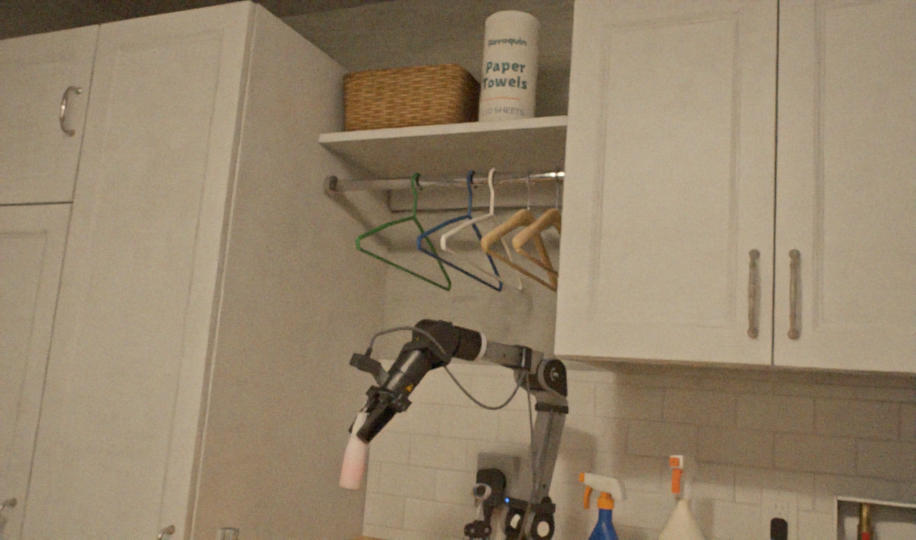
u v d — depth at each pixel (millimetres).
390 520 1995
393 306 2105
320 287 1854
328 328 1884
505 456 1863
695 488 1730
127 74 1745
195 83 1662
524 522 1458
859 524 1560
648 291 1392
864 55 1320
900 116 1283
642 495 1770
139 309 1615
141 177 1676
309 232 1814
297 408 1776
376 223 2081
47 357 1684
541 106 2037
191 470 1488
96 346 1643
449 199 2072
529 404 1520
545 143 1729
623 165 1449
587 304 1422
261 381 1664
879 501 1527
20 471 1655
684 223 1388
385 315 2110
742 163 1359
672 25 1457
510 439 1910
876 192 1277
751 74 1379
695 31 1439
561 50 2042
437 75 1790
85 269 1686
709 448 1732
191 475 1487
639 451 1789
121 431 1579
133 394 1583
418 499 1976
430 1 2225
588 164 1467
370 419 1383
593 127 1475
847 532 1599
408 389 1418
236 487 1595
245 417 1619
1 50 1915
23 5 2204
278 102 1711
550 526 1522
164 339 1576
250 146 1629
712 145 1392
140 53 1740
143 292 1619
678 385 1780
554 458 1568
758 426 1702
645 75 1462
